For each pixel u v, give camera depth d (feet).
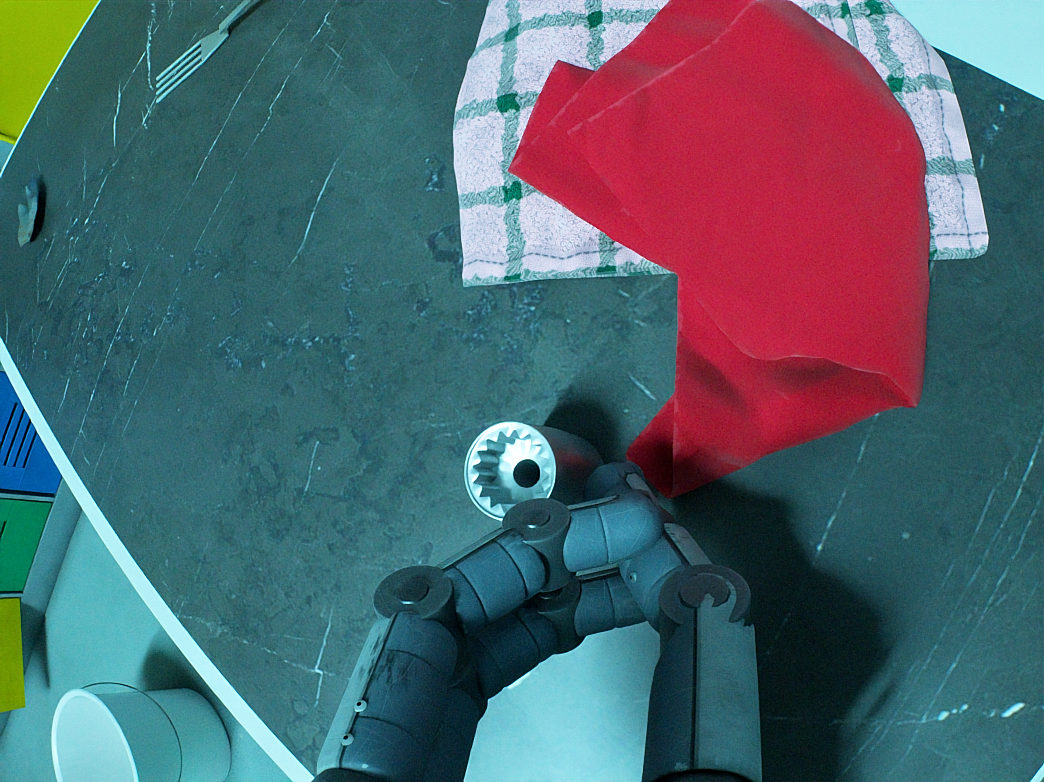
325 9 1.086
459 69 0.944
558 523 0.526
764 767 0.650
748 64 0.718
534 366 0.825
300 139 1.040
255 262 1.028
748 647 0.442
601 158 0.751
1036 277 0.621
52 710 4.603
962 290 0.654
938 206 0.663
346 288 0.949
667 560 0.516
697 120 0.720
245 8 1.185
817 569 0.671
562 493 0.655
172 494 1.023
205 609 0.963
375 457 0.887
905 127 0.638
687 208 0.713
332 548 0.891
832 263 0.625
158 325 1.100
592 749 0.723
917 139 0.634
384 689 0.399
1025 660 0.566
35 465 4.141
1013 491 0.602
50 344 1.248
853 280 0.618
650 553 0.530
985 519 0.610
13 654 4.317
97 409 1.139
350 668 0.853
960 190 0.655
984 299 0.643
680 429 0.678
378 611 0.464
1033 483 0.594
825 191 0.644
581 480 0.690
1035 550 0.582
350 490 0.894
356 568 0.872
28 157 1.472
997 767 0.555
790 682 0.659
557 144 0.762
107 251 1.208
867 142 0.657
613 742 0.716
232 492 0.973
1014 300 0.629
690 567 0.505
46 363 1.244
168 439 1.045
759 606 0.687
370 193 0.963
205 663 0.954
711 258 0.687
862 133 0.661
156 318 1.105
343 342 0.936
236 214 1.066
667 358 0.768
